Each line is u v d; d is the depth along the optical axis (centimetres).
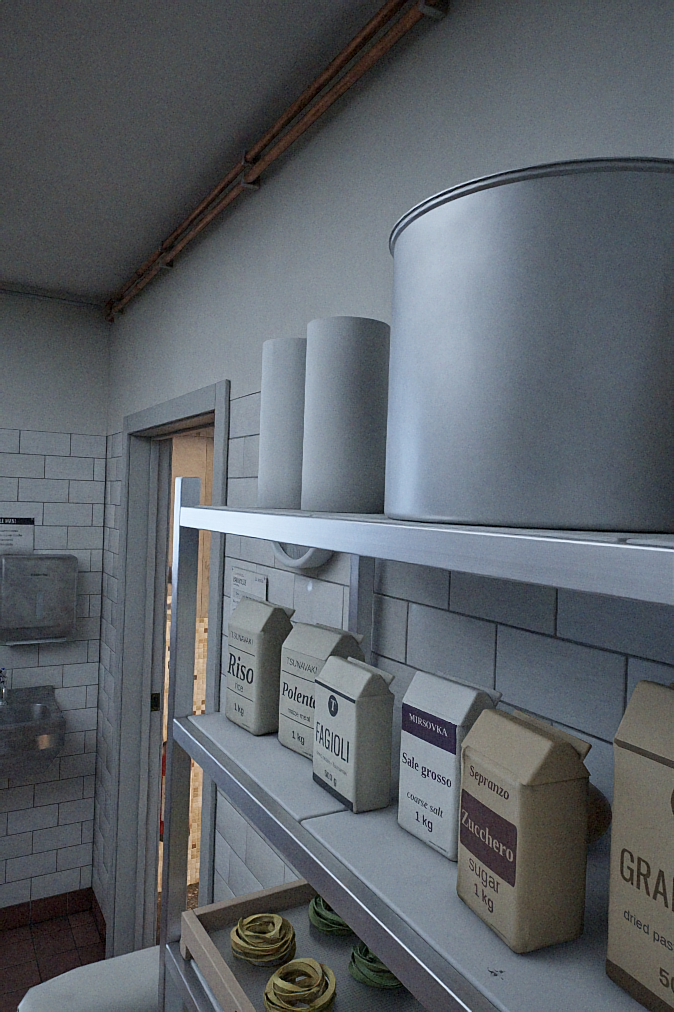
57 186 194.5
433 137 106.6
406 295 55.2
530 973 47.1
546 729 54.1
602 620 77.2
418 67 110.5
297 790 75.2
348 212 128.4
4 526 288.1
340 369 80.7
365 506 81.5
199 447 329.4
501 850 50.2
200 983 91.4
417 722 65.4
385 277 117.1
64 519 300.3
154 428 239.8
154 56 135.0
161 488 275.1
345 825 67.5
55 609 286.5
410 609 108.5
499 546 42.5
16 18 125.5
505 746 52.1
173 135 164.5
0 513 287.8
